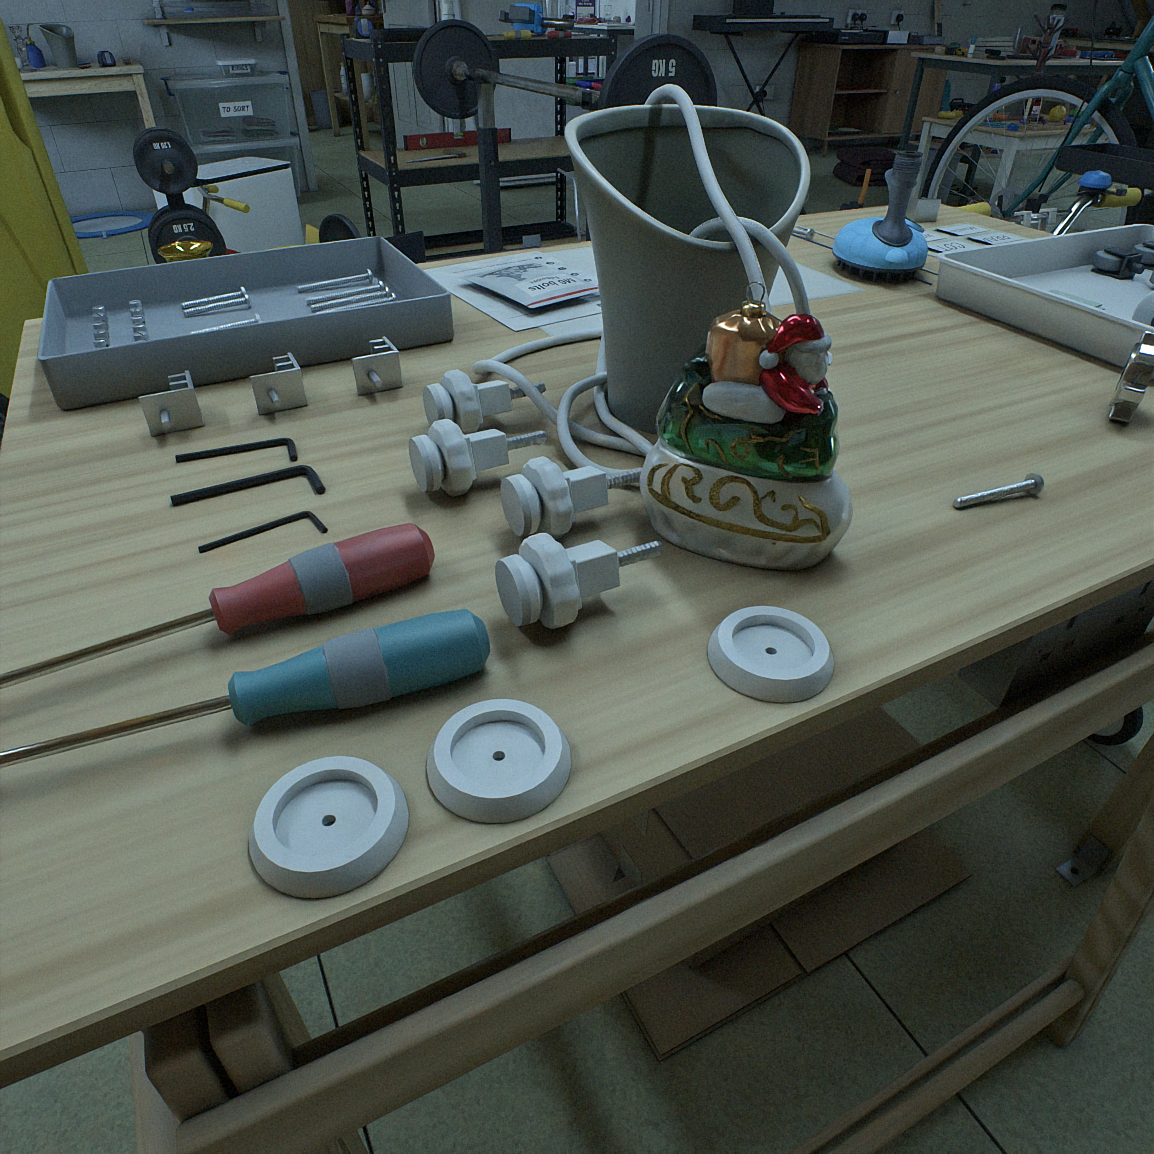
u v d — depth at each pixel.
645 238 0.431
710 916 0.339
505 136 3.144
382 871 0.262
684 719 0.317
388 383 0.570
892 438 0.516
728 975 0.953
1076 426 0.533
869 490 0.462
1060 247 0.806
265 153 4.462
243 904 0.252
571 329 0.674
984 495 0.446
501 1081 0.865
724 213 0.431
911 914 1.026
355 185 4.809
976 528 0.430
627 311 0.473
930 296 0.758
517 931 1.007
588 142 0.477
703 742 0.308
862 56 5.759
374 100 5.674
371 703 0.318
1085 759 1.233
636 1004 0.926
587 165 0.432
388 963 0.972
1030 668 0.454
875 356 0.631
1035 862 1.086
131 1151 0.803
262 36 4.151
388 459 0.489
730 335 0.345
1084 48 6.408
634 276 0.452
